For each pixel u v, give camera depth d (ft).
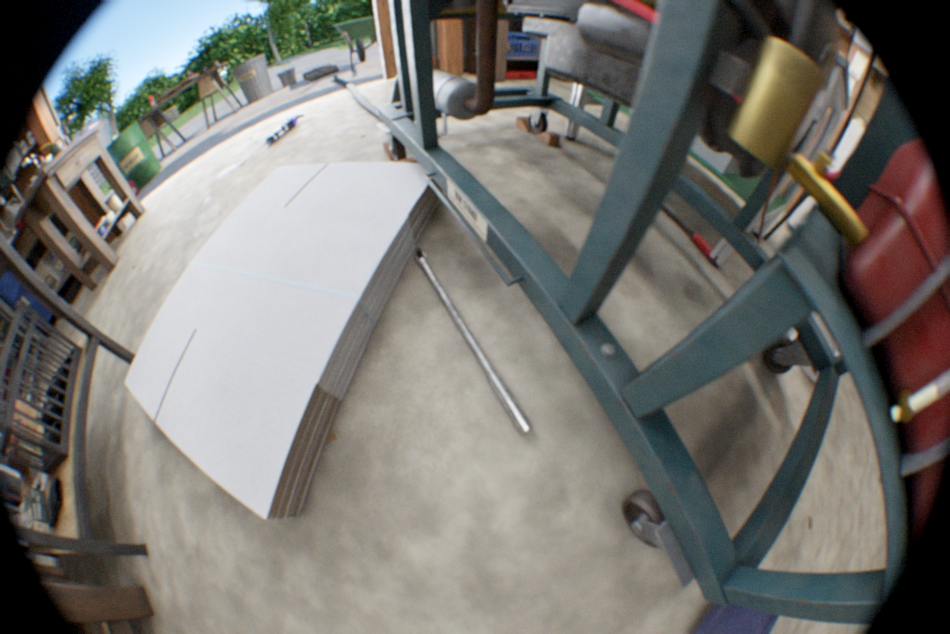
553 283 1.233
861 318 0.214
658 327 1.877
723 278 2.151
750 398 1.564
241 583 1.001
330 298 1.591
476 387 1.687
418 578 1.162
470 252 2.205
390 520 1.318
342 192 2.141
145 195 4.200
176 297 1.665
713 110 0.587
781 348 1.495
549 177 2.783
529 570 1.181
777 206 1.739
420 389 1.682
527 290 1.352
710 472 1.347
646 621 0.927
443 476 1.442
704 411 1.553
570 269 2.126
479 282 2.059
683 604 0.933
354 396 1.656
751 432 1.435
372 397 1.655
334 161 3.110
